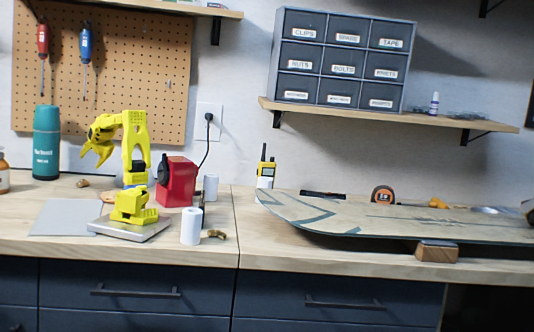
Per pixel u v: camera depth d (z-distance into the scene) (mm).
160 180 1384
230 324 1216
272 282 1180
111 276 1139
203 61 1599
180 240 1150
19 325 1134
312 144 1690
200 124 1635
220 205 1449
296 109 1467
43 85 1515
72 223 1188
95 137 1358
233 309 1189
